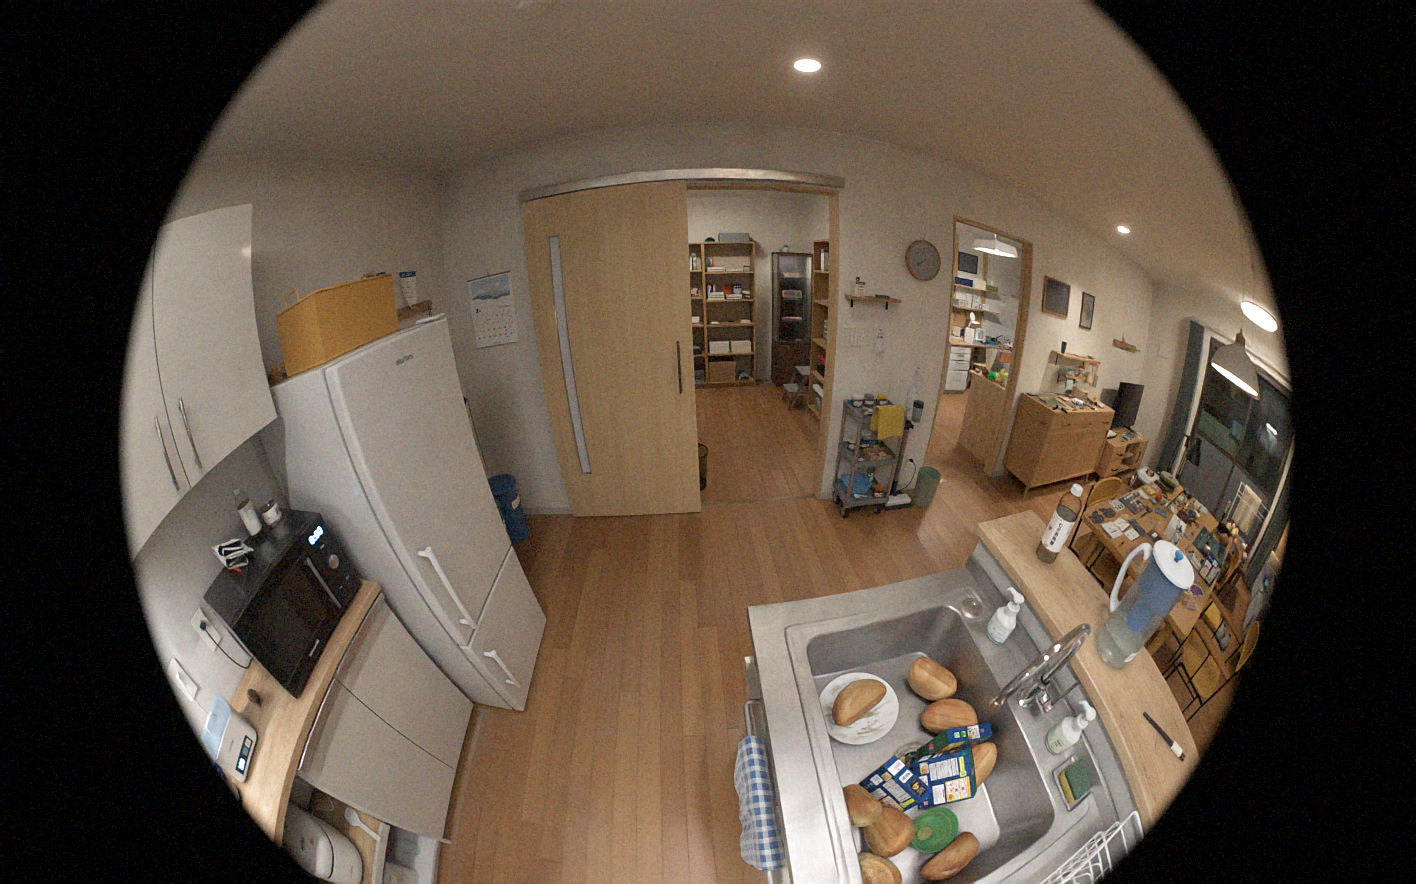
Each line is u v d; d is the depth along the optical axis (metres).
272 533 0.505
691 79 1.001
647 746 1.151
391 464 0.748
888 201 1.725
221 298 0.240
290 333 0.539
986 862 0.199
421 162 1.158
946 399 4.350
